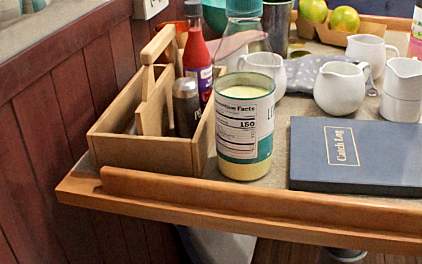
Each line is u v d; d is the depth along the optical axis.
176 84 0.559
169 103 0.613
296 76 0.743
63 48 0.532
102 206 0.511
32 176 0.505
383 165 0.504
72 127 0.588
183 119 0.577
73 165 0.600
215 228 0.478
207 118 0.545
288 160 0.554
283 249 1.356
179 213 0.480
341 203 0.431
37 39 0.485
